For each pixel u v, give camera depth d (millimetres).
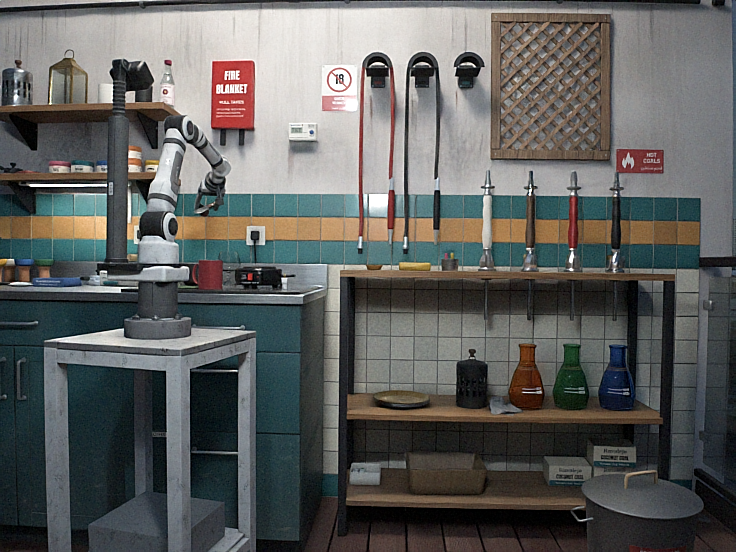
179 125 1565
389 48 2416
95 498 1884
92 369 1877
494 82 2382
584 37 2364
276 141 2445
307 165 2440
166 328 1444
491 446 2418
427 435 2430
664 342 2027
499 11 2392
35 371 1886
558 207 2390
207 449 1863
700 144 2362
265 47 2440
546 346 2401
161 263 1466
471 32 2399
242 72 2396
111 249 1471
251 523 1635
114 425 1876
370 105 2424
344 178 2434
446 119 2410
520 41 2383
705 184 2364
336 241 2435
